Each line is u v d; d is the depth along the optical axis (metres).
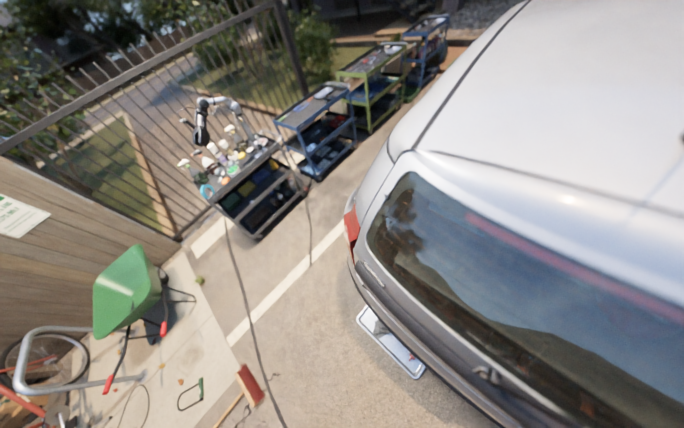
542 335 0.467
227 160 1.866
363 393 1.272
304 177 2.659
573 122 0.360
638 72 0.361
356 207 0.764
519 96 0.451
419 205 0.806
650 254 0.250
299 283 1.834
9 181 1.239
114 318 1.570
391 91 3.443
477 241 0.656
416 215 0.781
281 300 1.783
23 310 1.591
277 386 1.409
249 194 2.015
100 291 1.690
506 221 0.366
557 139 0.357
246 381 1.420
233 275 2.061
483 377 0.459
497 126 0.432
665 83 0.329
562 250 0.313
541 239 0.331
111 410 1.567
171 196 3.305
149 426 1.436
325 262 1.891
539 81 0.450
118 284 1.810
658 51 0.369
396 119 2.913
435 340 0.542
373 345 1.417
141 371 1.697
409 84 3.182
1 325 1.523
